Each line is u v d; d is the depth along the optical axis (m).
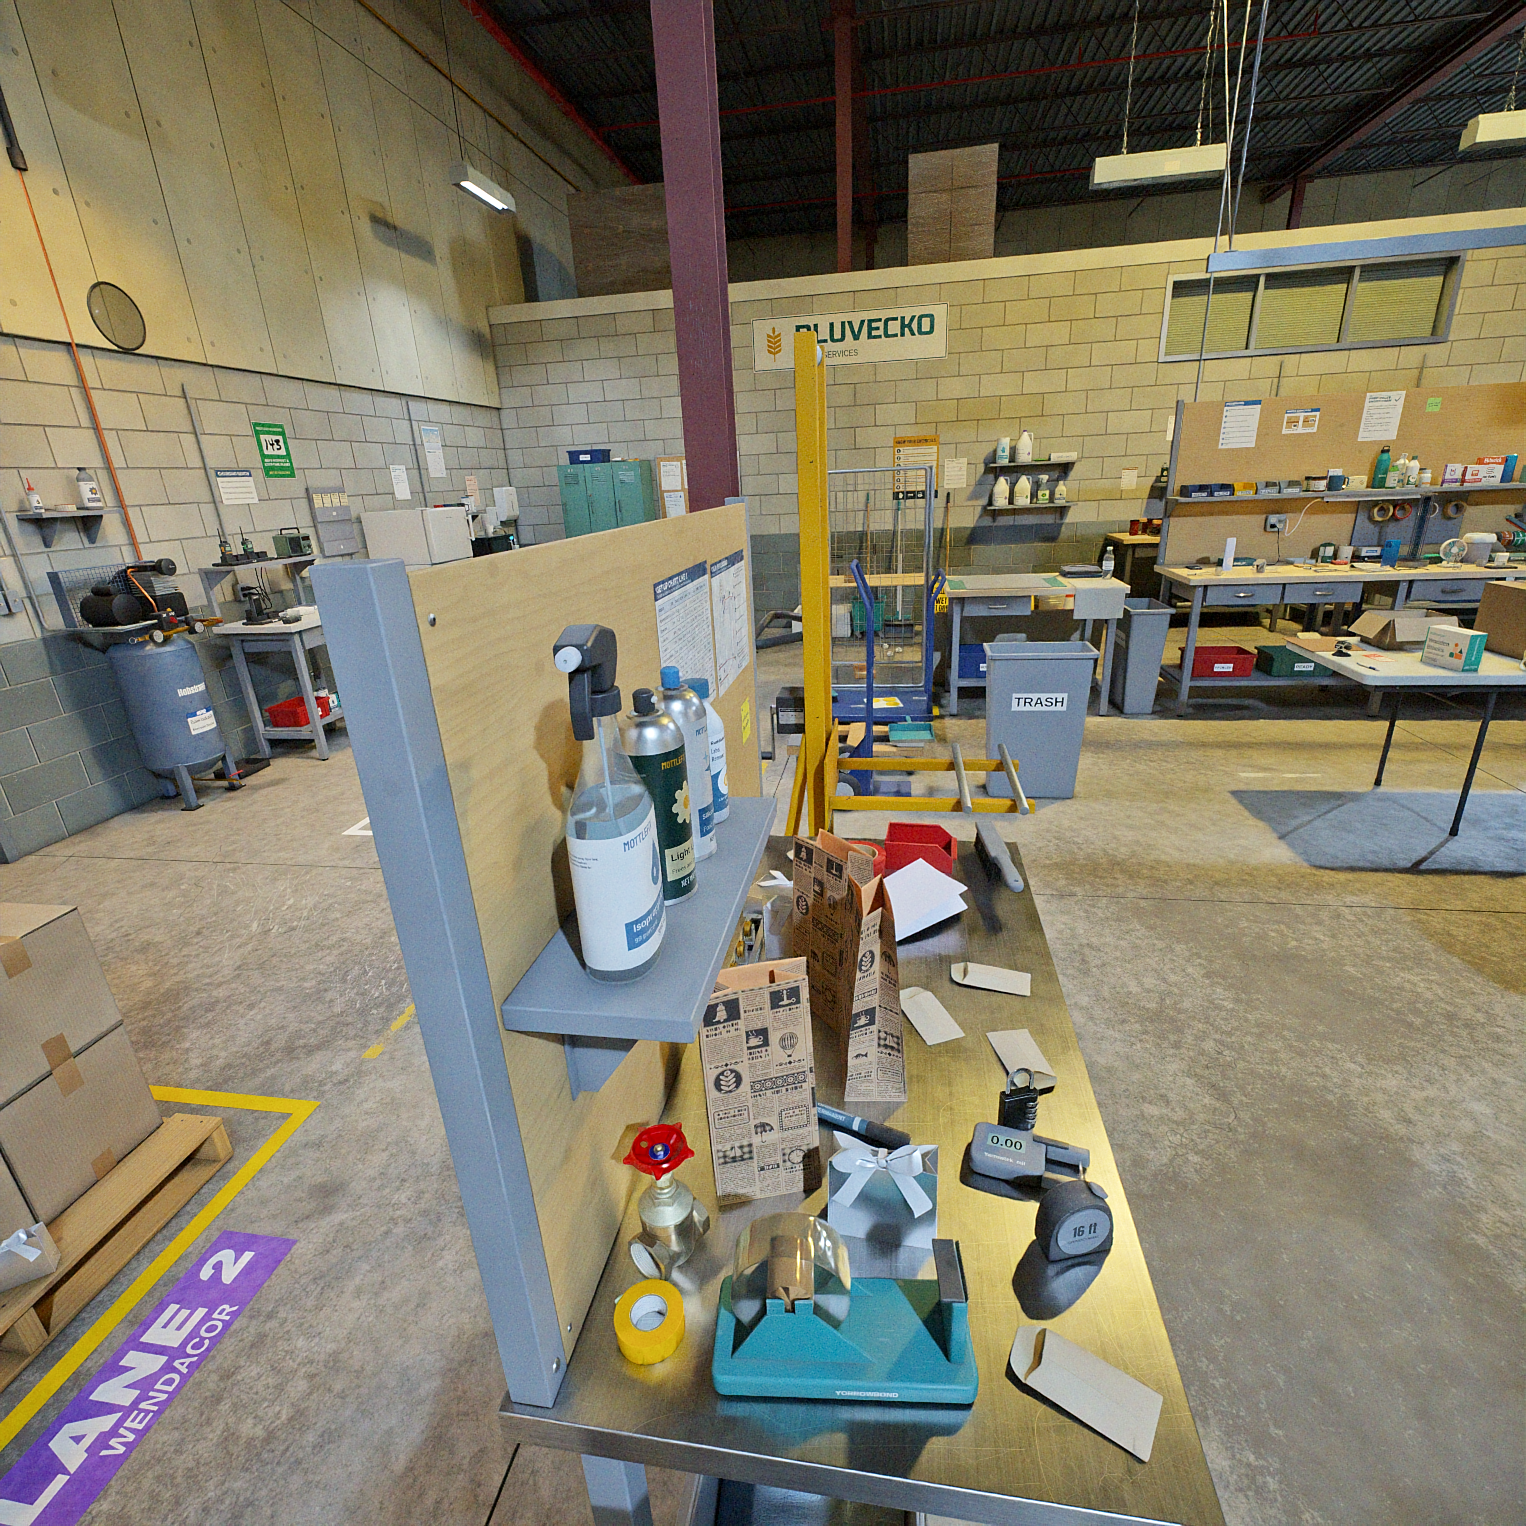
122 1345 1.622
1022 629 5.830
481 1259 0.640
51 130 4.016
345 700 0.475
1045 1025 1.139
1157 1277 1.650
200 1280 1.749
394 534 6.332
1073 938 2.835
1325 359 7.180
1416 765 4.196
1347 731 4.749
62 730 4.143
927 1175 0.793
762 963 0.858
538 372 8.360
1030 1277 0.788
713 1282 0.800
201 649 4.961
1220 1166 1.899
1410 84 10.345
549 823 0.675
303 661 4.974
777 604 8.810
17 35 3.856
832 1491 0.655
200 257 4.875
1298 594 4.784
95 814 4.319
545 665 0.663
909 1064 1.078
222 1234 1.857
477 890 0.561
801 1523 1.106
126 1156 2.096
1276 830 3.561
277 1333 1.630
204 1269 1.774
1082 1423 0.667
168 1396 1.524
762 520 8.515
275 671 5.551
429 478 7.329
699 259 2.480
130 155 4.427
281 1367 1.566
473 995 0.557
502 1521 1.315
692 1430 0.676
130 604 4.116
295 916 3.262
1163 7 8.892
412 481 7.076
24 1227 1.707
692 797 0.777
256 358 5.307
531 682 0.638
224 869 3.716
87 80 4.189
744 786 1.530
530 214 9.149
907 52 9.434
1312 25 9.373
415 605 0.485
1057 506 7.982
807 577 1.986
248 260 5.231
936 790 4.197
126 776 4.496
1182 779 4.173
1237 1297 1.603
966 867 1.599
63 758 4.150
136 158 4.462
